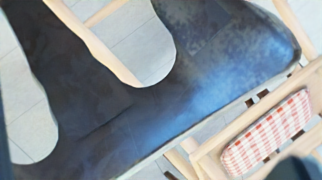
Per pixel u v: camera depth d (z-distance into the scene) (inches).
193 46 40.46
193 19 40.52
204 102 40.09
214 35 40.18
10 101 96.52
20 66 92.19
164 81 40.56
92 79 40.77
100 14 78.99
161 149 40.12
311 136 75.50
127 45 103.45
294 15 78.78
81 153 39.68
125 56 105.30
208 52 40.27
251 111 77.19
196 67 40.36
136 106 40.45
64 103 40.37
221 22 40.09
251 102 132.19
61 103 40.36
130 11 97.67
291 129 84.68
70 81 40.72
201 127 40.61
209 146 76.77
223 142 77.55
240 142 78.06
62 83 40.68
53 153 39.46
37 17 41.65
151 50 108.36
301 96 78.61
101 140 39.99
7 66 90.59
